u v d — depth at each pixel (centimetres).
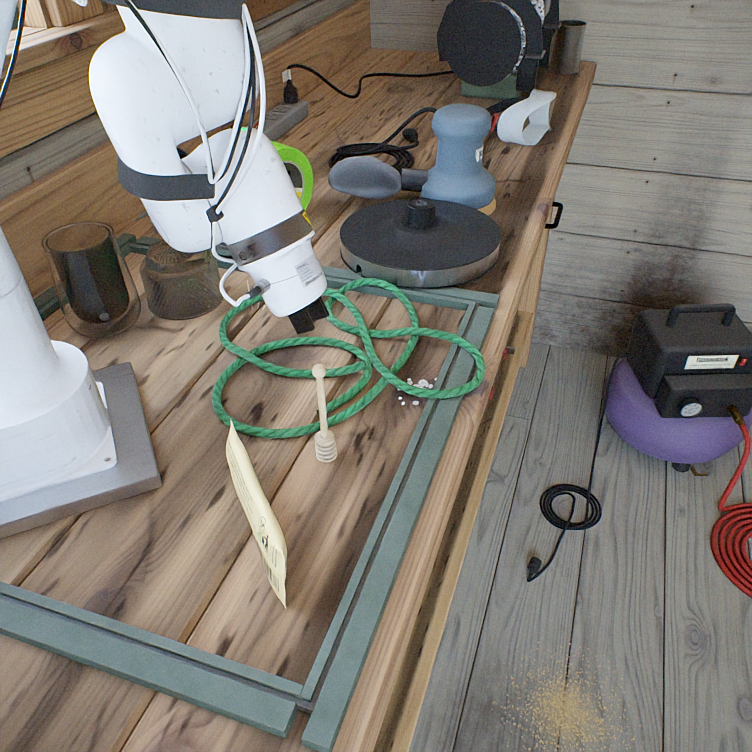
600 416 197.1
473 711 132.2
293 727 44.4
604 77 168.9
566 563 158.1
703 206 180.2
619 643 142.6
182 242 55.6
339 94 150.2
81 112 91.3
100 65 46.9
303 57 144.8
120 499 59.5
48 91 85.5
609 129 176.0
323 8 158.5
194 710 45.4
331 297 83.3
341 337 78.4
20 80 81.3
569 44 154.2
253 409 68.8
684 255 190.0
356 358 75.1
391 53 176.4
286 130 130.9
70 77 88.4
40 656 48.7
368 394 68.7
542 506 170.8
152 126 48.2
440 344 76.9
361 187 99.9
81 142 94.6
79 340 78.9
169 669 46.5
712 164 173.1
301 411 68.5
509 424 195.2
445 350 76.0
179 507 59.1
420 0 172.1
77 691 46.7
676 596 151.0
